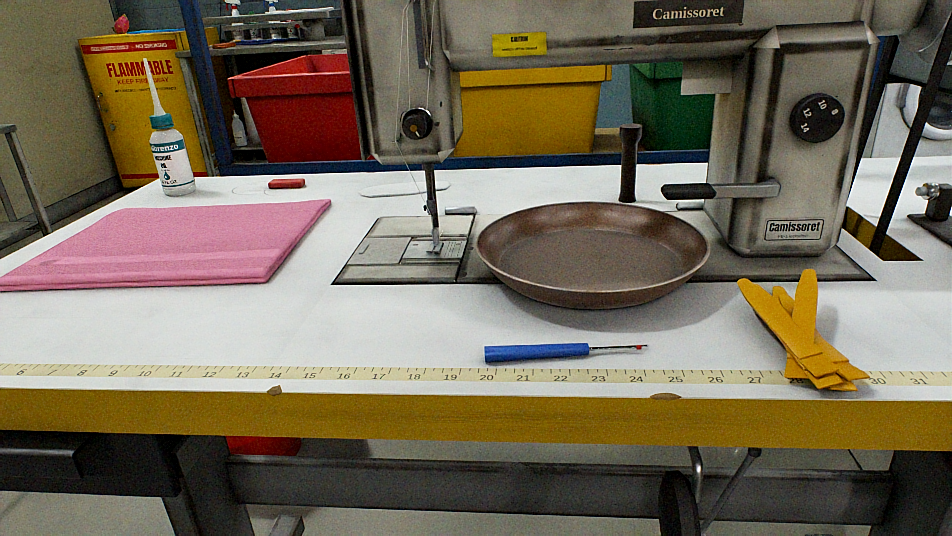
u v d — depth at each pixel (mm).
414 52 510
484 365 430
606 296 459
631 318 478
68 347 487
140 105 3443
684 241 564
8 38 2945
